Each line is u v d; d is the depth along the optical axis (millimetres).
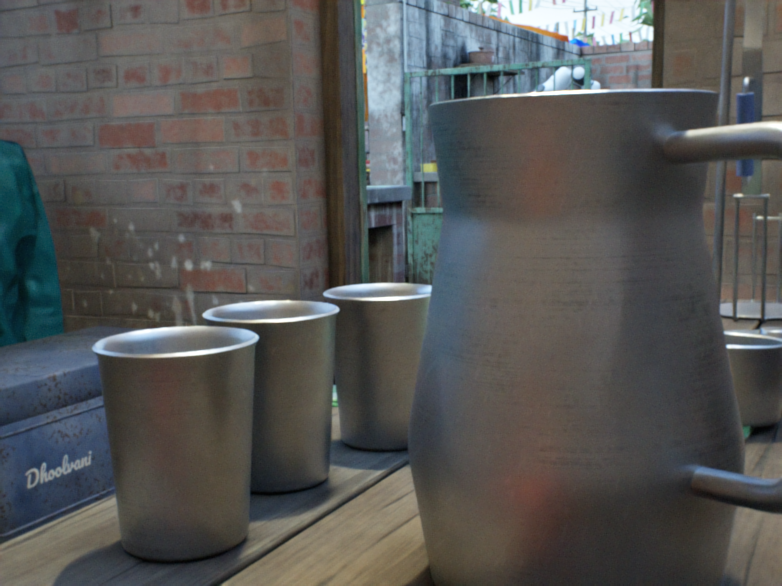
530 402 336
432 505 369
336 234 2904
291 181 2765
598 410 331
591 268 334
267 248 2833
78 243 3155
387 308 562
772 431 608
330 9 2822
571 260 335
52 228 3202
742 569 408
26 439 2256
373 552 432
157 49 2920
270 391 498
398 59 5975
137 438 416
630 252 335
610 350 332
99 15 3000
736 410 364
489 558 351
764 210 980
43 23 3106
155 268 3025
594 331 333
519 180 338
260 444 503
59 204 3175
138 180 3014
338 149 2866
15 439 2228
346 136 2880
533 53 8095
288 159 2760
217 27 2814
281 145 2768
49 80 3124
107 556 437
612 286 334
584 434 331
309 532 457
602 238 334
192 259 2958
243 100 2807
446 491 358
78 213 3141
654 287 337
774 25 2160
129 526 429
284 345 494
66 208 3161
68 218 3162
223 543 432
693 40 2238
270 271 2836
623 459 330
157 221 3001
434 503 367
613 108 326
